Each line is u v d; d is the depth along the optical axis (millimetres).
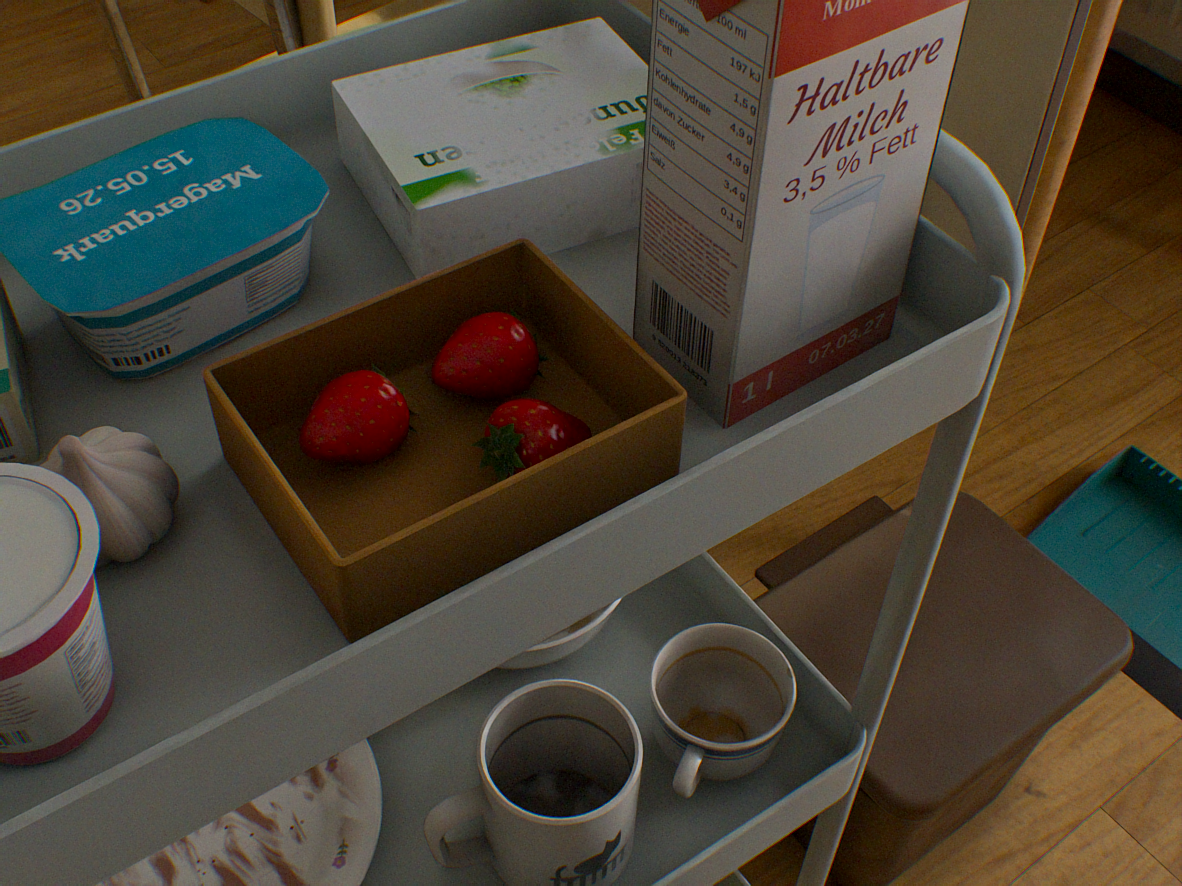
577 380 522
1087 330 1650
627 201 581
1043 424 1537
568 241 581
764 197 435
